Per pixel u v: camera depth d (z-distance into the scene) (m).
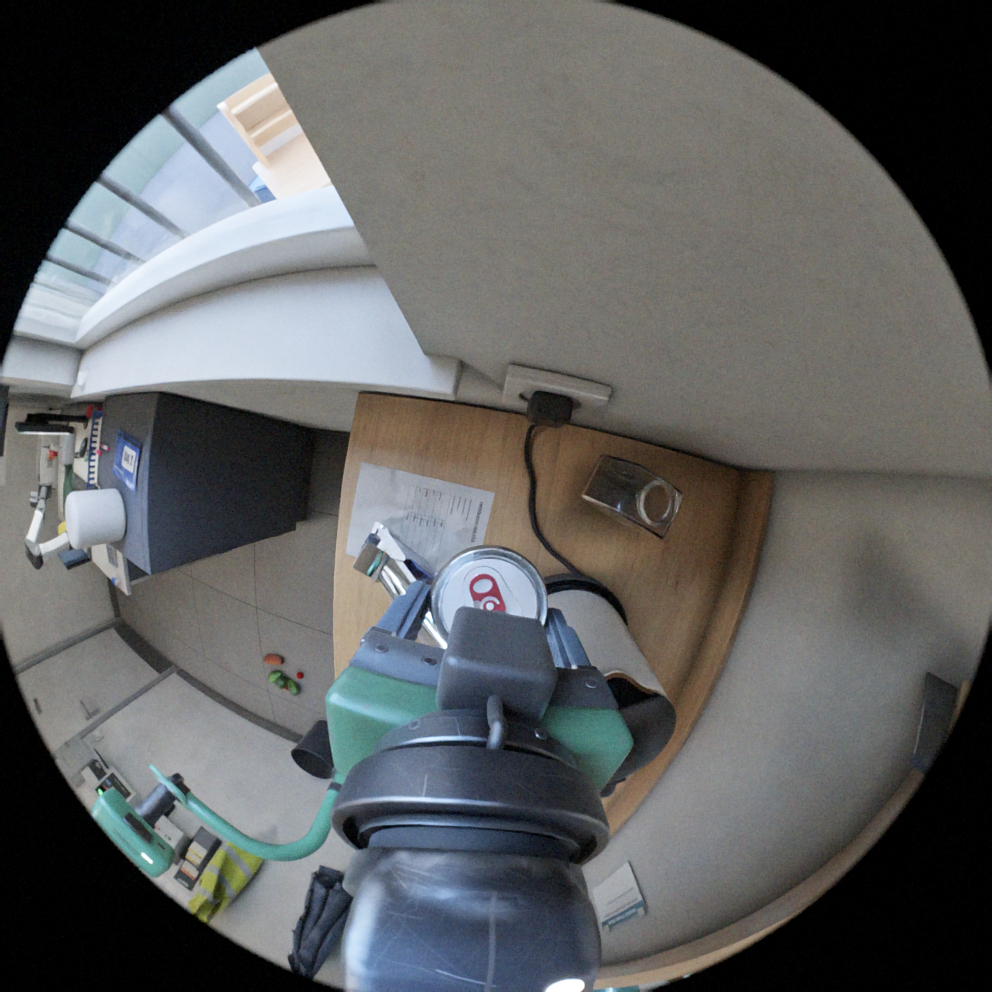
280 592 1.311
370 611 0.403
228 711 1.271
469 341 0.196
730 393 0.170
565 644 0.120
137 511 0.420
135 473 0.405
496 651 0.066
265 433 0.882
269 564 1.300
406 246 0.098
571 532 0.400
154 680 1.053
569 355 0.191
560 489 0.396
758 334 0.097
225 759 0.903
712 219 0.051
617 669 0.211
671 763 0.380
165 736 0.737
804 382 0.111
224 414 0.662
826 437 0.160
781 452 0.249
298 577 1.307
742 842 0.137
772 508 0.342
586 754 0.057
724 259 0.066
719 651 0.369
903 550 0.113
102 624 1.036
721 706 0.335
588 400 0.242
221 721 1.156
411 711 0.060
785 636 0.266
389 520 0.394
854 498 0.194
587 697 0.077
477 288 0.129
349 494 0.391
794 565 0.282
